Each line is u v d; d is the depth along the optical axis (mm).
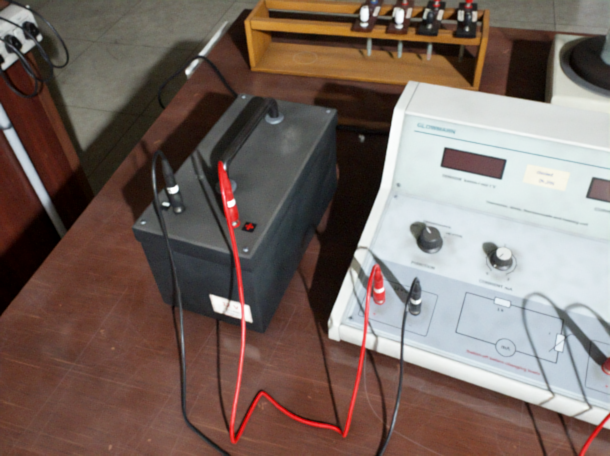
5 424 553
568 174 575
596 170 563
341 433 521
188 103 948
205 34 3045
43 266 701
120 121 2493
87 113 2557
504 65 971
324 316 620
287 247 610
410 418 531
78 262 702
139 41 3035
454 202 632
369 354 583
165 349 603
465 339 544
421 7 936
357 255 607
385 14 952
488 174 606
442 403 539
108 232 737
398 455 507
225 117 674
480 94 630
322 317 620
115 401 563
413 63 980
